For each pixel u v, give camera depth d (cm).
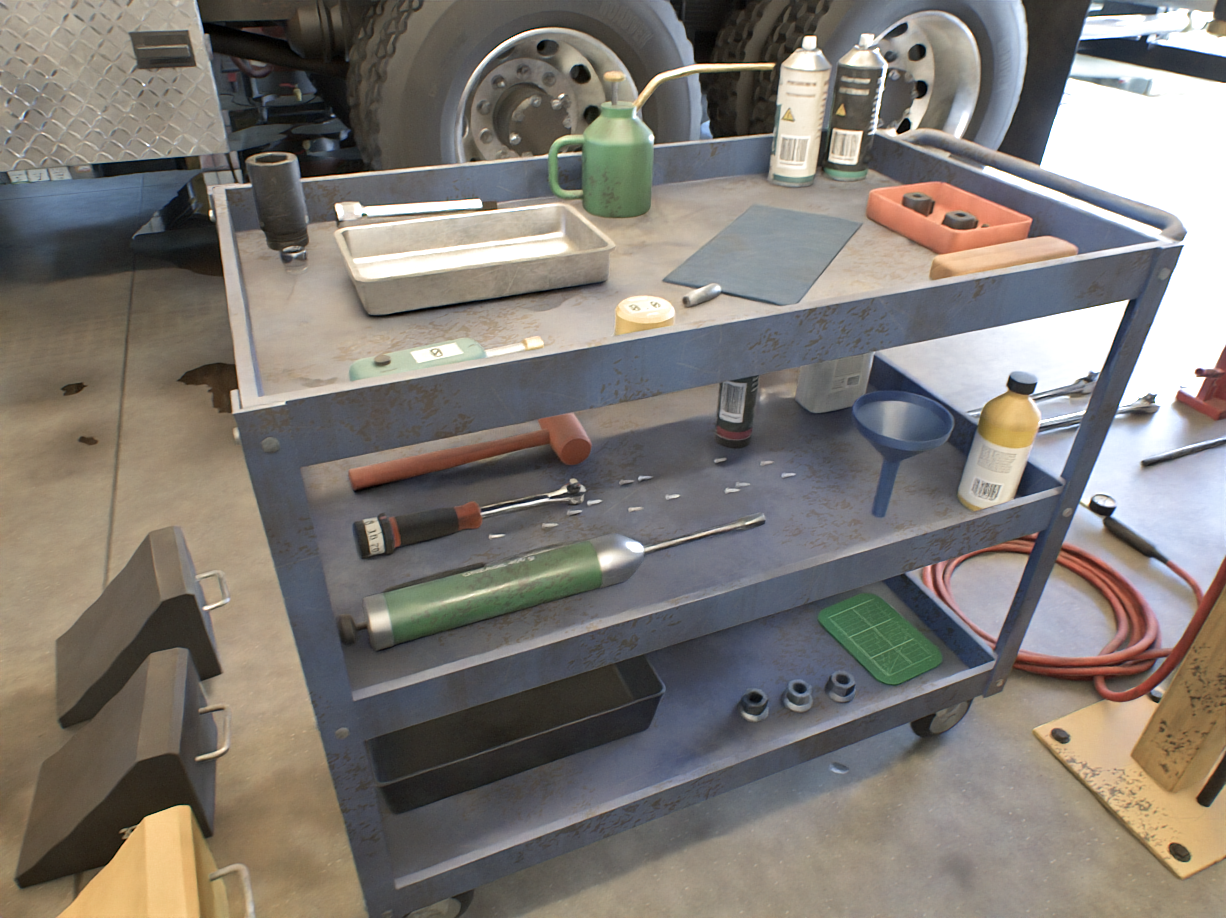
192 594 139.7
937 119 325.7
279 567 68.0
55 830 118.5
